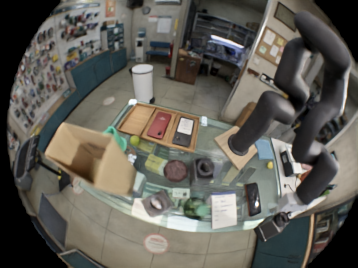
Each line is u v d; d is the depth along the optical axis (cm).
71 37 71.4
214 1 153.4
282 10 34.9
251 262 51.2
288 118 26.7
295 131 146.8
